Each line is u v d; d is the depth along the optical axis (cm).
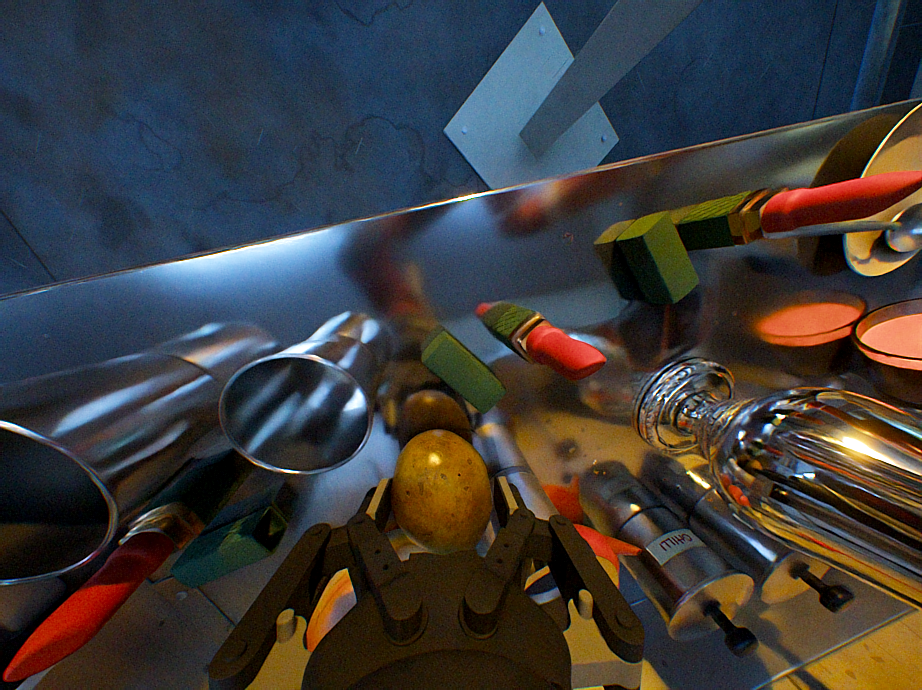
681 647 31.5
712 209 17.6
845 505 13.2
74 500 13.1
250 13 68.1
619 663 8.3
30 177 69.4
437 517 14.9
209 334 15.5
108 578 11.8
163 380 13.6
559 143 91.5
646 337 22.0
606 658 8.3
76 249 75.8
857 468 12.3
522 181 92.9
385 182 85.8
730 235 16.9
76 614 10.6
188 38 67.3
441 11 75.4
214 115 72.7
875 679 27.7
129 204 75.0
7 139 66.5
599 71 55.9
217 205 79.0
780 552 24.7
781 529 15.5
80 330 14.2
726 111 100.8
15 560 10.7
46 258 75.1
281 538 19.6
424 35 76.3
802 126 19.0
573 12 81.6
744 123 103.7
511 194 16.4
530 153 90.6
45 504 12.4
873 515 12.5
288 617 8.6
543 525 13.8
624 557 29.1
